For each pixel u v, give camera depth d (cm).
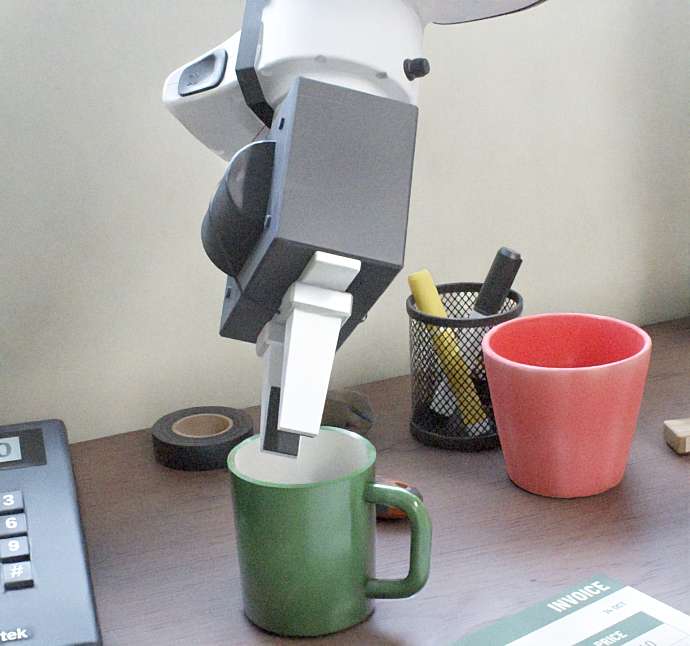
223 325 76.2
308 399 68.5
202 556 92.7
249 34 75.8
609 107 122.2
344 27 73.9
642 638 81.4
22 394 108.7
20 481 90.2
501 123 118.5
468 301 122.1
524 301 124.4
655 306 130.3
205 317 112.9
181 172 108.7
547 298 125.3
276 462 87.0
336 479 80.0
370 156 69.8
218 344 114.0
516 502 97.9
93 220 107.0
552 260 124.4
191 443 104.1
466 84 116.2
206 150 109.0
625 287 128.3
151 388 112.7
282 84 75.2
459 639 82.1
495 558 90.9
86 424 111.4
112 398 111.7
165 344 112.2
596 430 95.6
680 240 129.3
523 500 98.1
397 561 91.1
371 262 67.9
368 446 84.0
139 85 105.5
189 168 108.8
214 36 106.7
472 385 106.8
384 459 105.0
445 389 108.3
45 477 90.5
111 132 105.6
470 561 90.7
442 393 108.4
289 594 82.0
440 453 105.6
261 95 75.5
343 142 69.6
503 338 101.3
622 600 85.2
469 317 107.9
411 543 81.5
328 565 81.4
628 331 100.4
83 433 111.5
